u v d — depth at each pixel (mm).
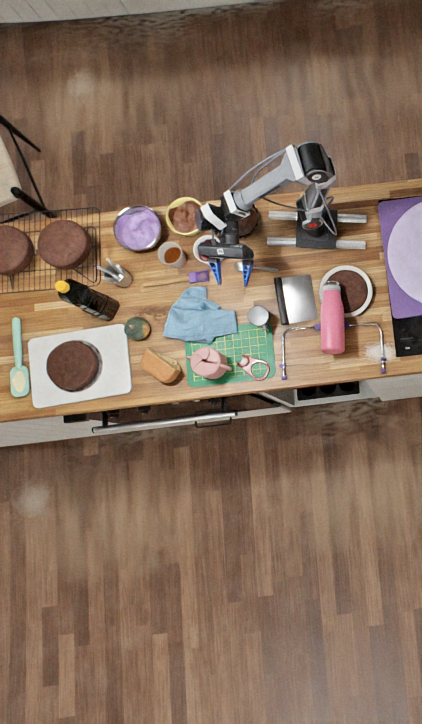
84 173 3049
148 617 2749
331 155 3056
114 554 2788
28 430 2354
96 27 3161
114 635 2739
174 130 3079
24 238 1917
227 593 2761
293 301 1996
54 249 1903
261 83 3112
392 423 2864
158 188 3036
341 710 2689
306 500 2816
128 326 1947
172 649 2729
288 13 3167
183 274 2020
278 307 1985
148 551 2789
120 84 3116
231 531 2799
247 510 2812
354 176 3040
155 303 2006
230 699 2698
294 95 3102
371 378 1984
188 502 2819
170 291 2012
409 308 1987
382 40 3142
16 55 3140
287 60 3130
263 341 1983
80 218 2049
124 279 1964
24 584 2773
